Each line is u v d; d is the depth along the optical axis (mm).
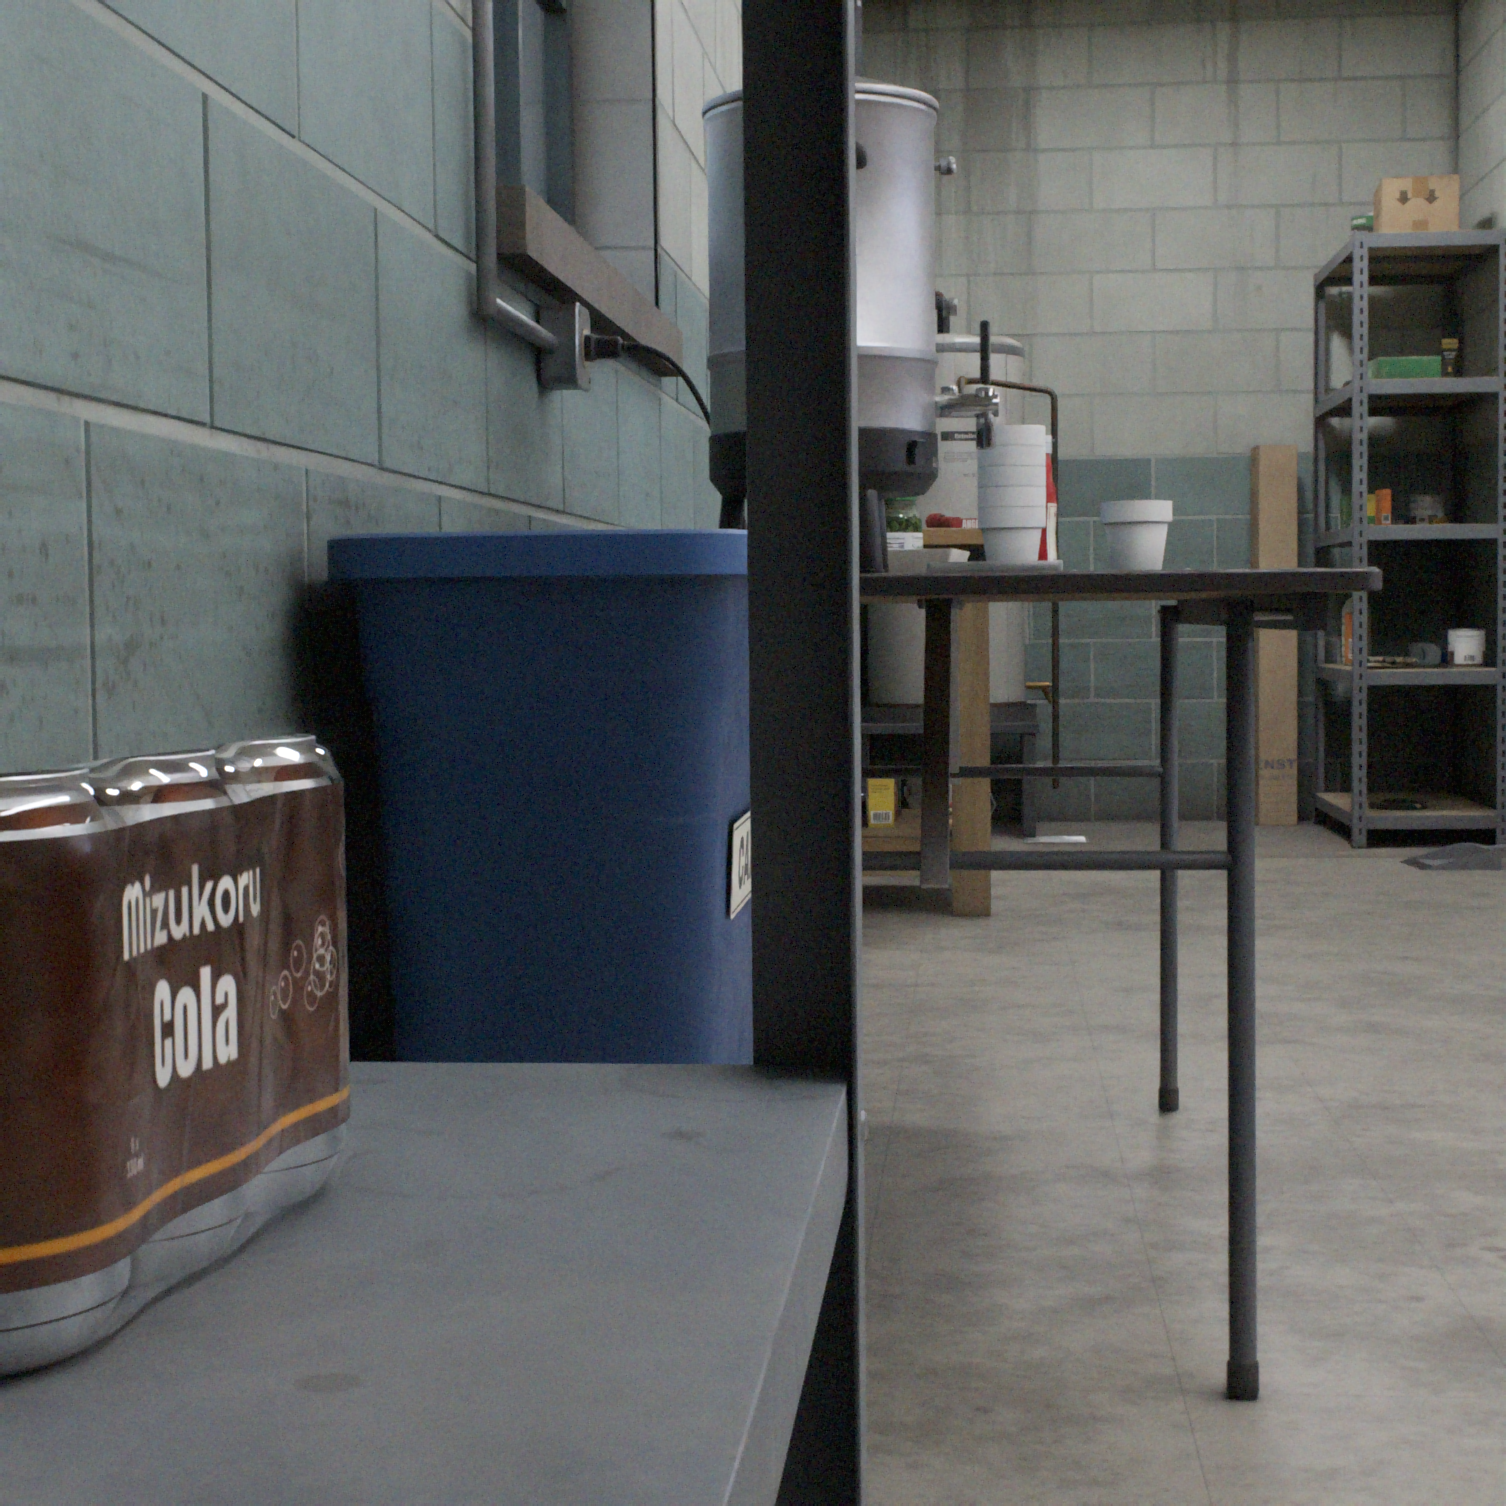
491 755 1578
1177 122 8164
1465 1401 2202
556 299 2605
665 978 1586
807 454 793
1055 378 8249
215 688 1442
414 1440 440
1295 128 8131
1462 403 7891
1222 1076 3750
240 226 1492
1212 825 8124
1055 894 6190
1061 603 8288
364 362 1794
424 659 1572
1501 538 7197
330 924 614
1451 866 6664
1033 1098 3596
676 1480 418
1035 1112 3495
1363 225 7836
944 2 8213
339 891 620
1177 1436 2118
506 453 2329
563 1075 788
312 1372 480
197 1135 535
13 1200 468
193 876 533
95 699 1247
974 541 5661
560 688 1566
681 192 3708
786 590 796
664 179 3510
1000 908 5910
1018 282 8242
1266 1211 2906
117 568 1278
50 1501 411
